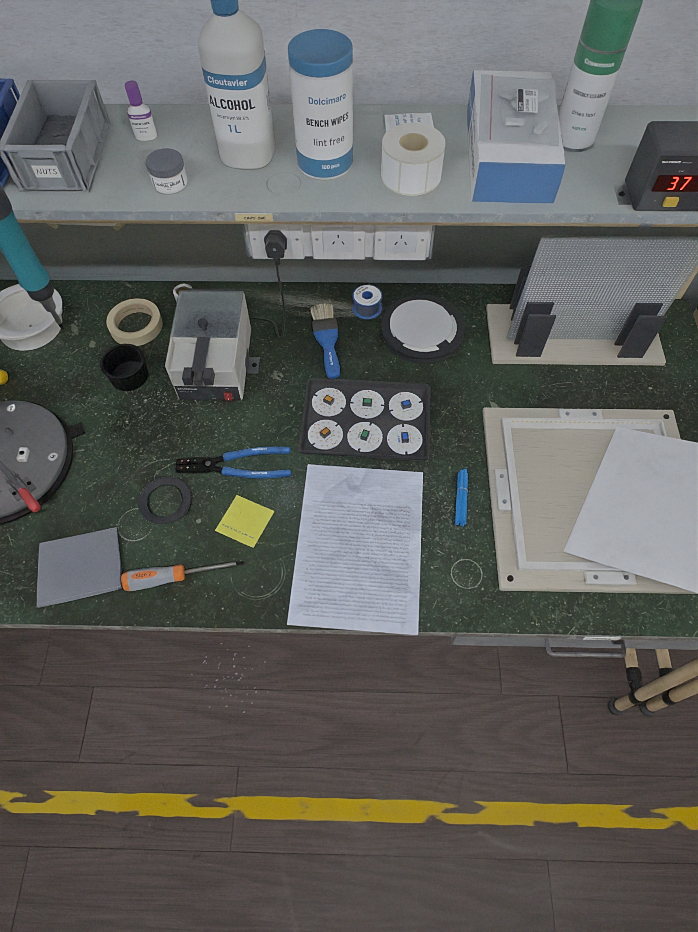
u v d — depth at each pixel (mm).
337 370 1291
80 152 957
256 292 1416
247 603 1079
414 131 953
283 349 1338
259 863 1542
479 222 983
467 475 1181
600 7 847
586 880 1518
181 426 1249
